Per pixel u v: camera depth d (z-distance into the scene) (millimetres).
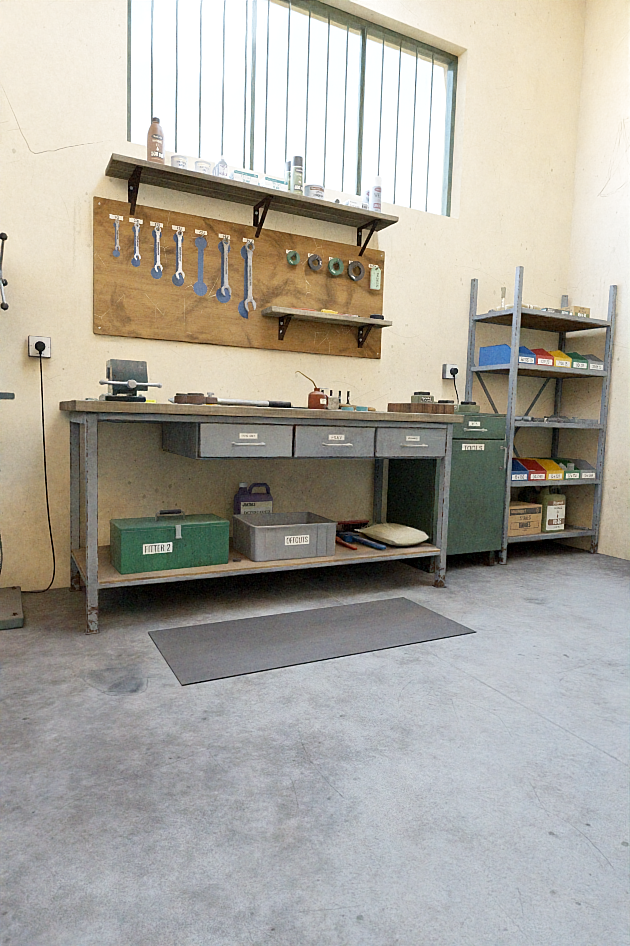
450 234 3695
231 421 2442
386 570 3361
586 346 4071
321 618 2507
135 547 2379
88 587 2243
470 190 3734
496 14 3699
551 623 2549
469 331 3805
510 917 1022
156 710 1696
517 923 1010
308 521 3069
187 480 3074
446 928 996
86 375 2802
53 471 2776
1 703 1708
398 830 1231
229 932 975
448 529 3315
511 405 3502
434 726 1656
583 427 3803
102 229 2757
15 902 1021
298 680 1918
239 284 3083
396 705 1771
